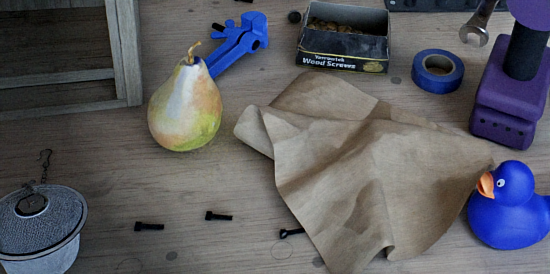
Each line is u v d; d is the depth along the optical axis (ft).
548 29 2.034
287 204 2.090
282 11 2.941
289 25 2.870
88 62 2.394
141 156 2.217
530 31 2.286
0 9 2.537
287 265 1.983
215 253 1.981
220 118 2.223
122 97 2.344
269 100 2.499
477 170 2.294
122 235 1.987
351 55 2.637
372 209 1.988
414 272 2.025
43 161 2.152
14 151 2.168
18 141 2.200
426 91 2.668
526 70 2.403
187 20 2.796
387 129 2.301
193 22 2.791
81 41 2.474
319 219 2.067
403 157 2.276
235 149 2.291
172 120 2.116
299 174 2.198
